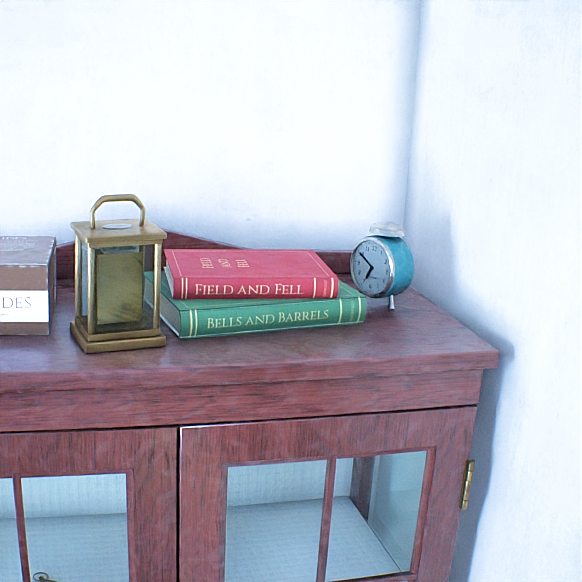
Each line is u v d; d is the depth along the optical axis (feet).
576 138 3.159
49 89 4.010
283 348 3.476
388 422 3.590
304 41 4.274
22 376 3.075
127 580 4.048
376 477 5.135
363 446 3.592
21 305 3.386
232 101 4.269
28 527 4.397
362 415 3.550
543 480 3.440
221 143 4.317
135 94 4.131
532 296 3.510
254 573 4.191
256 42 4.212
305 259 3.958
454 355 3.533
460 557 4.132
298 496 4.892
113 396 3.239
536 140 3.427
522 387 3.598
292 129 4.393
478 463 3.967
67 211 4.208
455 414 3.669
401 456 4.801
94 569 4.107
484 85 3.801
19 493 3.252
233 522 4.629
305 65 4.312
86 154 4.152
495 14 3.661
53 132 4.077
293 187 4.484
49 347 3.323
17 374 3.071
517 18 3.492
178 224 4.380
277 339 3.568
